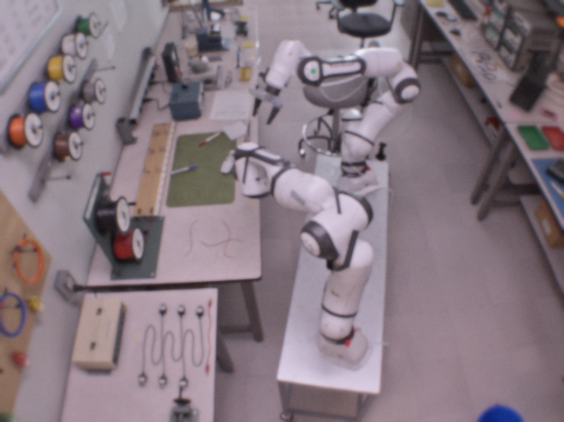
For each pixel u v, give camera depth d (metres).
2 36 1.134
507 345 2.247
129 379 1.438
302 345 1.582
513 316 2.359
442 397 2.095
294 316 1.660
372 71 1.503
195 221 1.888
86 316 1.508
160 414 1.357
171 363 1.476
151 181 2.047
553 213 1.844
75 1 1.650
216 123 2.327
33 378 1.230
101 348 1.425
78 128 1.601
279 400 2.143
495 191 2.577
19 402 1.128
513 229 2.766
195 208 1.939
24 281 1.179
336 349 1.482
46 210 1.430
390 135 3.422
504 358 2.199
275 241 2.798
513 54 2.542
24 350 1.179
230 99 2.462
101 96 1.722
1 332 1.033
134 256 1.648
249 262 1.741
